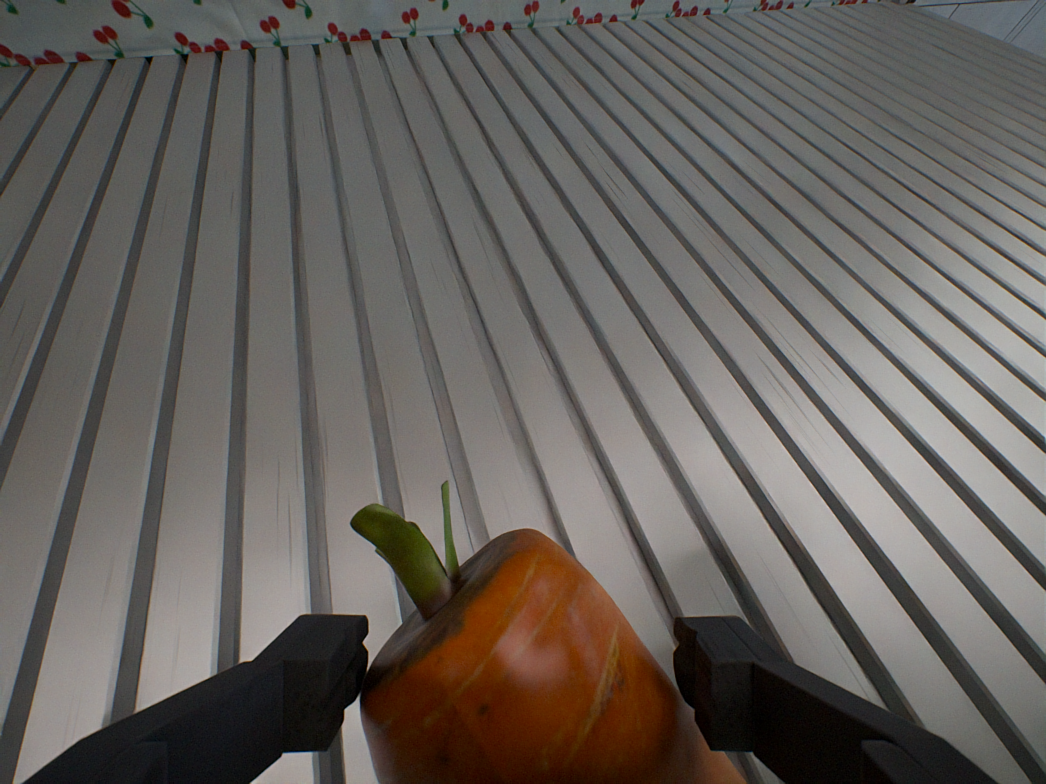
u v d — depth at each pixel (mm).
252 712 62
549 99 395
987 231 308
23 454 180
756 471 192
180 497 173
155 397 199
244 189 302
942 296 265
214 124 341
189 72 392
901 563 172
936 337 245
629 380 219
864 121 400
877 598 164
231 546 170
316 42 442
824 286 267
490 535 171
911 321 253
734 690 68
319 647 70
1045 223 317
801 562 177
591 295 251
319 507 185
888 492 197
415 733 59
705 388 217
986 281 276
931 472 196
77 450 185
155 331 221
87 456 188
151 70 390
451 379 212
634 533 183
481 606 67
